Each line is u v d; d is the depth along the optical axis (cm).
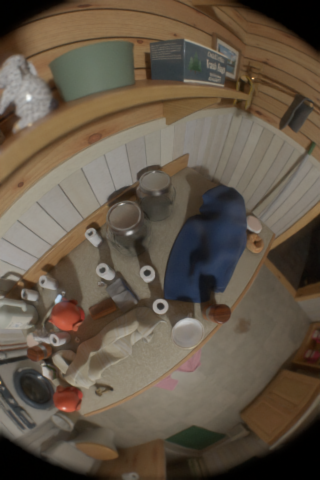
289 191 68.5
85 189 42.1
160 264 50.0
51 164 28.0
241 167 92.6
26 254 38.0
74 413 53.8
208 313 35.4
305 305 92.5
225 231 42.4
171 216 58.7
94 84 10.5
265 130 56.1
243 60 25.4
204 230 47.2
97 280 48.2
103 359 29.4
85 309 43.4
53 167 29.0
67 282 47.9
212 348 100.1
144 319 40.2
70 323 32.2
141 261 50.8
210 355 96.9
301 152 43.6
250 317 109.0
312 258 125.2
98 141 32.7
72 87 10.0
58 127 8.6
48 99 7.8
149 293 45.7
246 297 119.2
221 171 111.6
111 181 47.9
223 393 71.7
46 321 40.4
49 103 8.3
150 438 42.0
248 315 110.3
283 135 47.3
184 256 50.3
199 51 10.9
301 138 38.3
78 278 48.6
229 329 106.8
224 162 102.5
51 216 38.7
